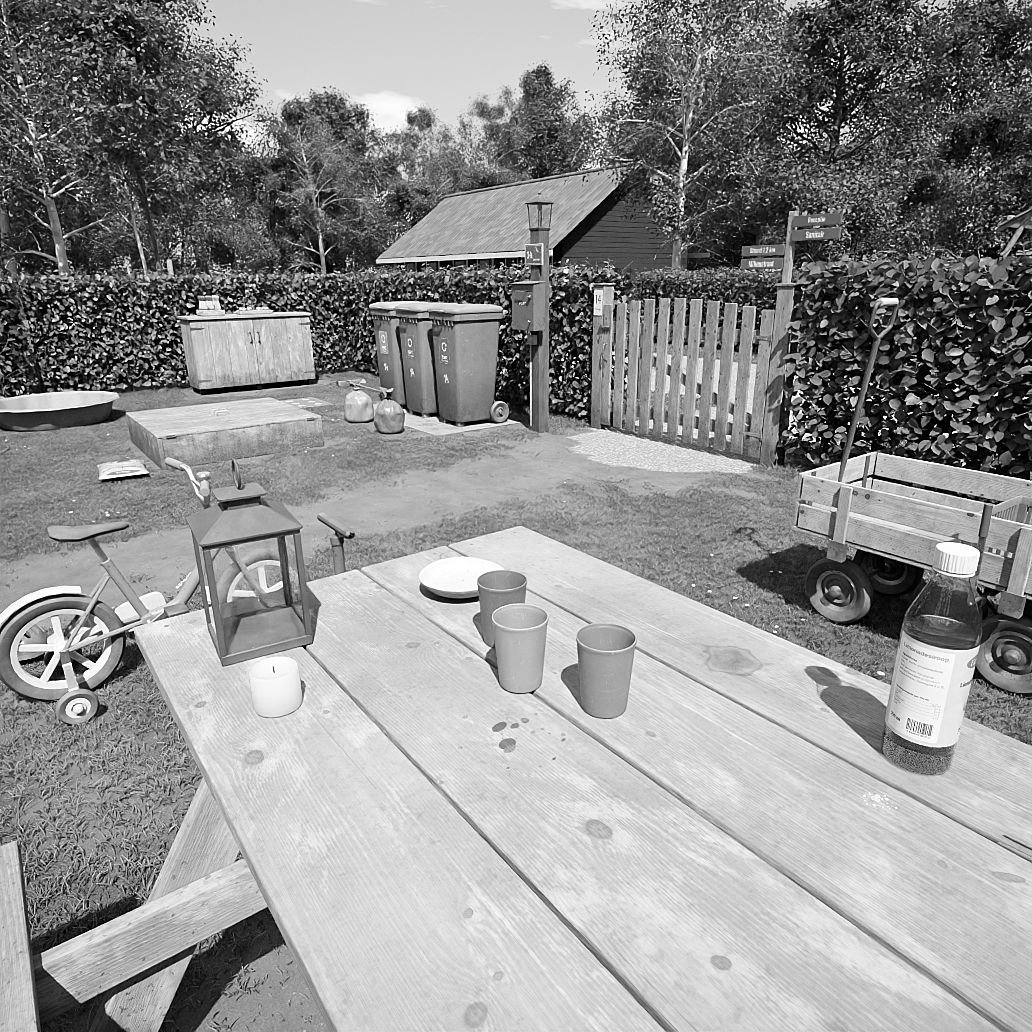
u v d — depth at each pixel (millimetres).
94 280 8053
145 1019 1068
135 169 9584
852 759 800
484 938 588
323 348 9641
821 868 653
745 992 542
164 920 1012
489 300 7130
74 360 7850
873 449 4526
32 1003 848
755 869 654
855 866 655
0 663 2119
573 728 860
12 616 2121
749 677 965
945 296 4061
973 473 2646
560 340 6329
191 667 1003
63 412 6328
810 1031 514
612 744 831
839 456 4811
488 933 592
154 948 1014
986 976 552
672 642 1059
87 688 2286
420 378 6578
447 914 610
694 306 5114
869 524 2450
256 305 8923
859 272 4141
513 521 3823
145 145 9984
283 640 1042
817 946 578
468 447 5483
